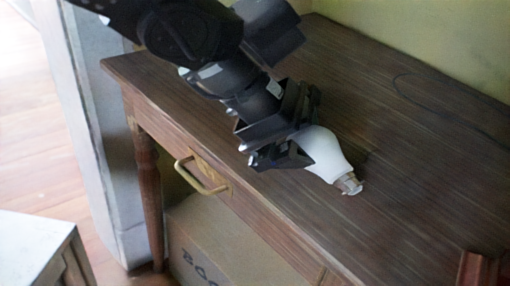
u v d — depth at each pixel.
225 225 0.953
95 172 0.932
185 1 0.371
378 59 0.777
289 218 0.477
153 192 0.921
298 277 0.863
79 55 0.695
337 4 0.898
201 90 0.473
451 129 0.632
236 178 0.521
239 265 0.889
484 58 0.720
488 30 0.696
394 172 0.549
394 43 0.837
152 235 1.043
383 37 0.849
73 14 0.643
